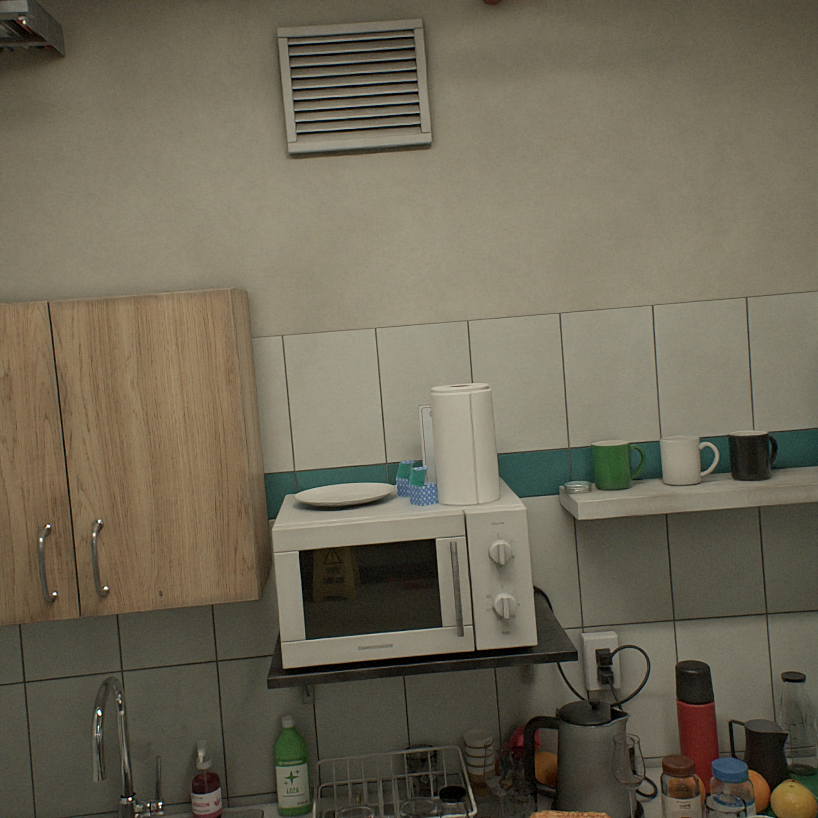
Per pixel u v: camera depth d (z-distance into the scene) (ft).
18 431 6.383
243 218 7.266
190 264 7.275
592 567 7.527
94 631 7.424
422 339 7.362
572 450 7.460
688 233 7.390
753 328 7.444
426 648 6.170
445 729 7.571
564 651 6.208
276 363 7.336
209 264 7.280
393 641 6.159
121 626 7.429
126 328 6.362
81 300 6.340
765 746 7.094
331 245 7.302
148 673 7.459
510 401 7.418
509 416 7.426
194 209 7.249
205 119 7.209
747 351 7.455
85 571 6.460
